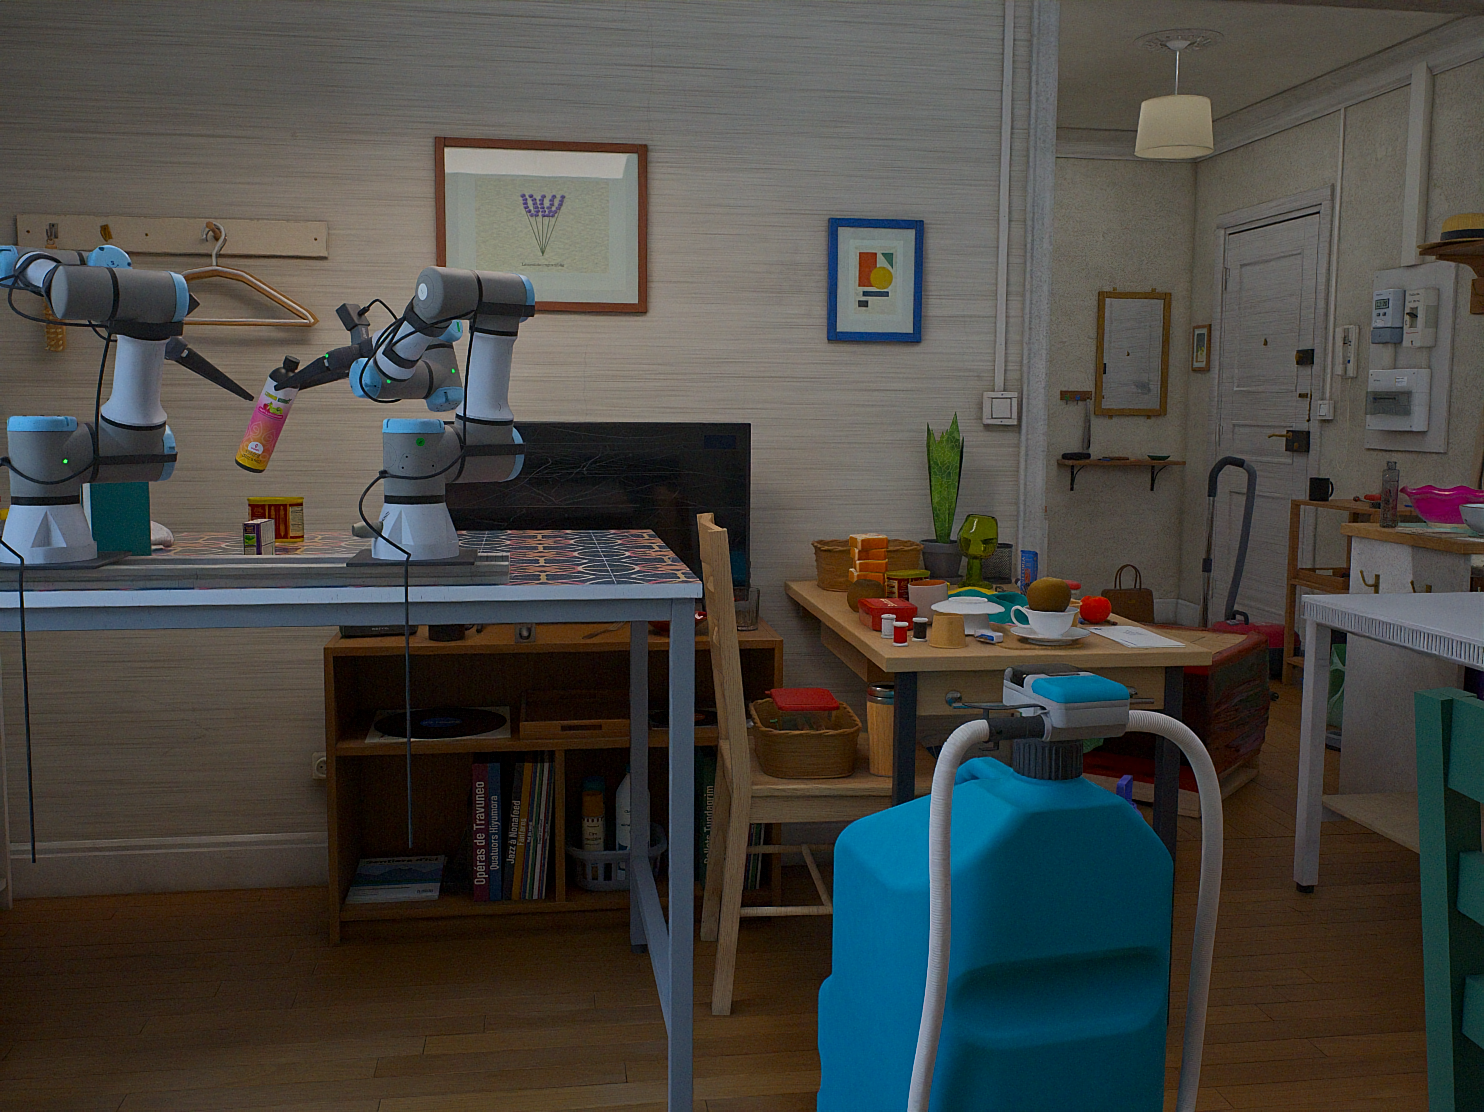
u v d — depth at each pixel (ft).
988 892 5.861
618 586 6.667
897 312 11.207
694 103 10.835
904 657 7.973
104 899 10.631
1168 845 8.489
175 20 10.206
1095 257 23.866
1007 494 11.554
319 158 10.458
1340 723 16.588
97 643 10.580
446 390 7.172
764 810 8.633
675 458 10.512
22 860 10.615
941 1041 5.968
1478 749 3.616
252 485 10.631
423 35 10.479
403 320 6.624
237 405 10.554
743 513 10.635
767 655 10.389
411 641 9.819
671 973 6.949
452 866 10.462
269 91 10.355
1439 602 10.545
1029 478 11.532
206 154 10.335
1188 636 14.242
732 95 10.873
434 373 7.137
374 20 10.415
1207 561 19.500
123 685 10.641
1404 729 12.356
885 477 11.380
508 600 6.590
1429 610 10.121
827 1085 7.005
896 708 8.175
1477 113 16.737
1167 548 24.624
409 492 6.597
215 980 9.168
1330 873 11.471
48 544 6.354
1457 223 15.879
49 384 10.336
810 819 8.668
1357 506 17.766
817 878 9.274
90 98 10.174
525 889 10.067
